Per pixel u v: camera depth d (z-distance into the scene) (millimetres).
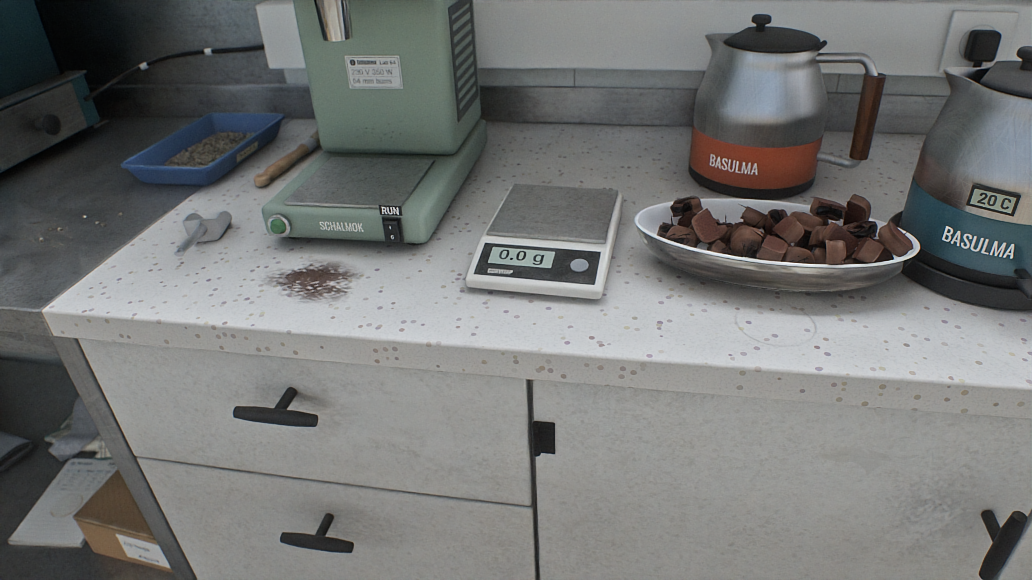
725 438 657
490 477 748
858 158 815
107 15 1158
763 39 790
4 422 1505
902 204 827
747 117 801
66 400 1564
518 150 1022
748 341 610
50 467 1384
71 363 784
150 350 736
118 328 693
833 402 583
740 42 794
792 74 783
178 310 690
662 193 877
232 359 720
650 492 717
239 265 763
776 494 686
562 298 681
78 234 848
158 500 895
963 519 661
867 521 685
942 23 898
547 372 621
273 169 960
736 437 654
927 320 625
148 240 825
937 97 989
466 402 692
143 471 864
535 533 810
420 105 842
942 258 655
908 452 628
